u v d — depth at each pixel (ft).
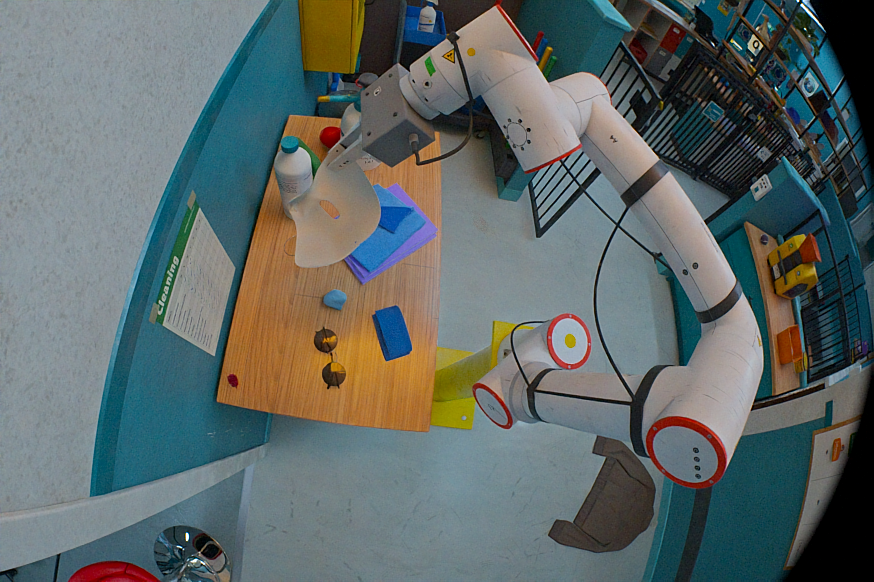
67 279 0.931
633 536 3.710
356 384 2.469
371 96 1.489
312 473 4.536
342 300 2.581
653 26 7.588
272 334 2.595
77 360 0.995
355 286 2.747
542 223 6.142
